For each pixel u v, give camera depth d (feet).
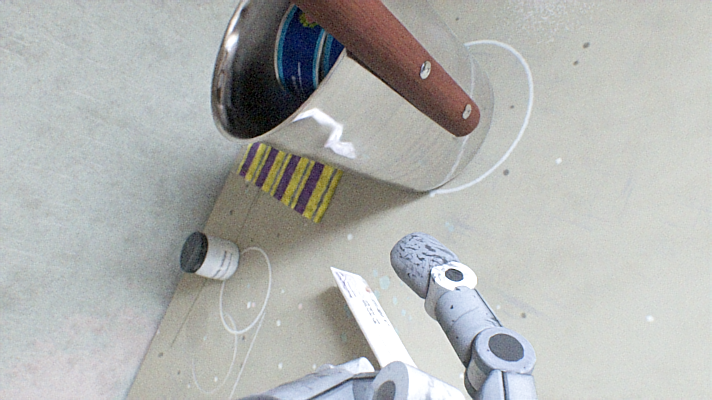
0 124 2.072
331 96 1.122
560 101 1.402
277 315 1.987
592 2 1.428
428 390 0.350
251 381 1.973
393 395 0.350
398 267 0.623
